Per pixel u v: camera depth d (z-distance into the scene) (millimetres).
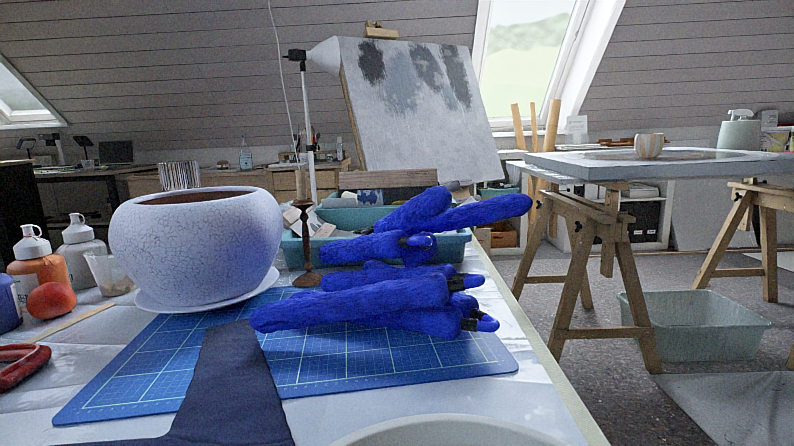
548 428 335
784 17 2504
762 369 1576
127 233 503
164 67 2735
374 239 516
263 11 2424
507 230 3328
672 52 2696
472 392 385
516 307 554
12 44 2579
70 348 503
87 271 704
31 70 2740
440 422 96
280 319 452
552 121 3006
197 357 464
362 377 411
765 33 2591
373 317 487
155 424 361
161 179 834
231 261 533
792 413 1334
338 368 429
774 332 1839
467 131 2426
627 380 1547
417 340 479
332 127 3213
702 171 1287
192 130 3218
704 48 2675
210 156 3405
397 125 2209
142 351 482
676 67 2794
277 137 3295
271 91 2913
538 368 418
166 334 522
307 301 454
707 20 2512
